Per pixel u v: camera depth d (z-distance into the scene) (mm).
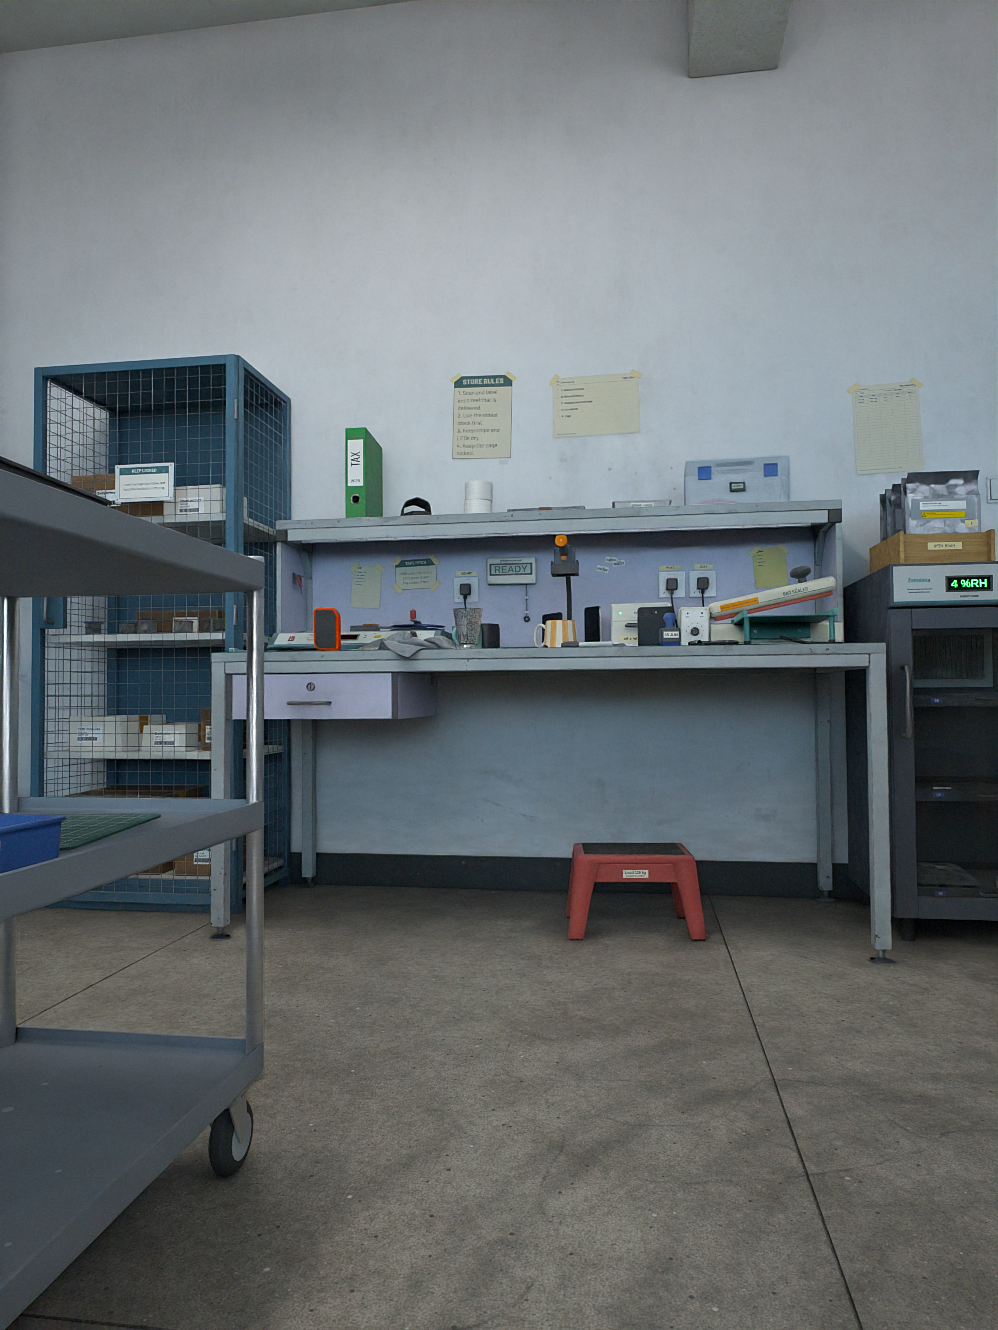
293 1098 1495
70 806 1358
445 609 3102
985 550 2458
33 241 3445
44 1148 1035
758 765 2982
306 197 3282
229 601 2782
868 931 2518
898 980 2087
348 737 3199
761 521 2727
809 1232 1114
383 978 2128
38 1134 1069
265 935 2519
